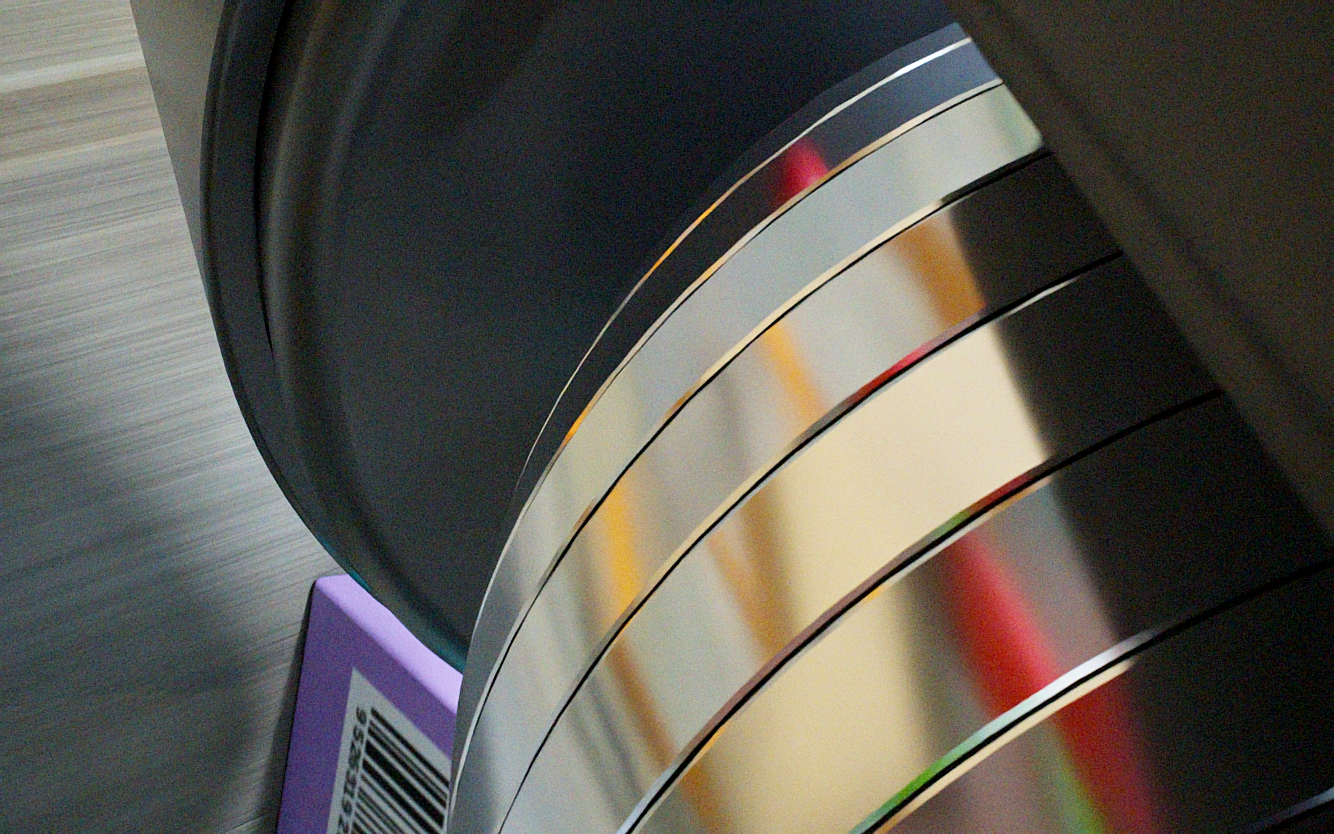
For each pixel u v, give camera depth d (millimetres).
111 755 271
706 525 82
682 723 80
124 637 267
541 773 86
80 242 246
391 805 272
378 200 123
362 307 127
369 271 125
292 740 290
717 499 82
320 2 119
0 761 260
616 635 84
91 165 244
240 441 271
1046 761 72
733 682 79
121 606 265
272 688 287
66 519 256
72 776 268
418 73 118
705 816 78
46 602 257
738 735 78
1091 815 71
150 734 275
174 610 271
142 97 259
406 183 122
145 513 264
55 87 260
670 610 82
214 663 278
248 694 284
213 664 278
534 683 89
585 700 85
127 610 266
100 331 251
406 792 270
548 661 88
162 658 272
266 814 293
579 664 86
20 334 244
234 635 279
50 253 244
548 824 86
